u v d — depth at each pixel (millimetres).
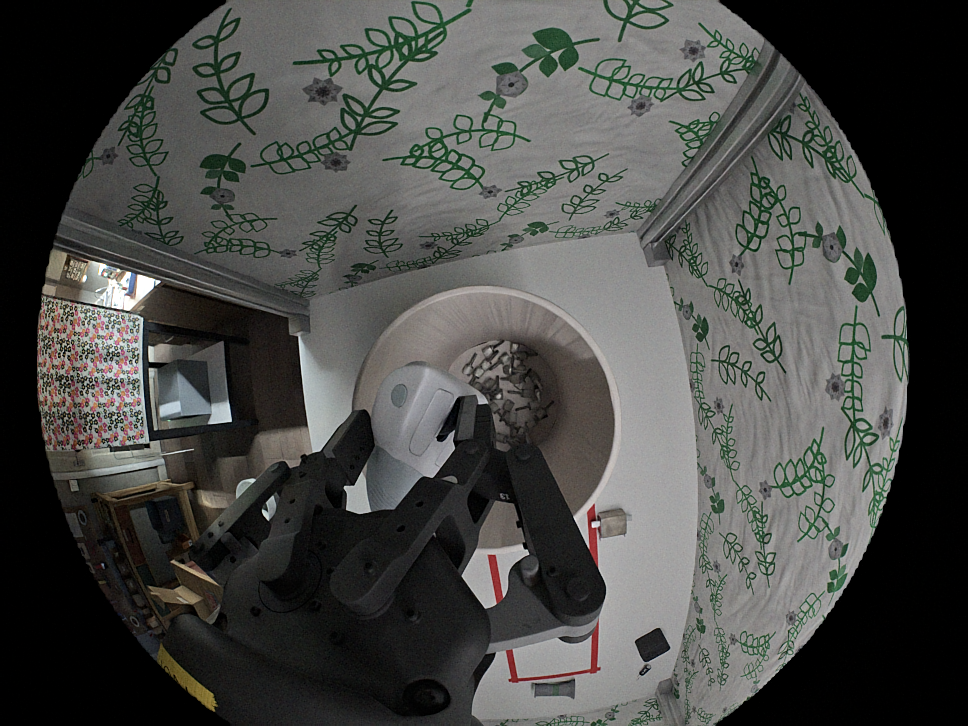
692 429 483
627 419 505
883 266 65
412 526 68
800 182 151
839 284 141
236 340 1547
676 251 451
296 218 325
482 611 52
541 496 75
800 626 101
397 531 68
